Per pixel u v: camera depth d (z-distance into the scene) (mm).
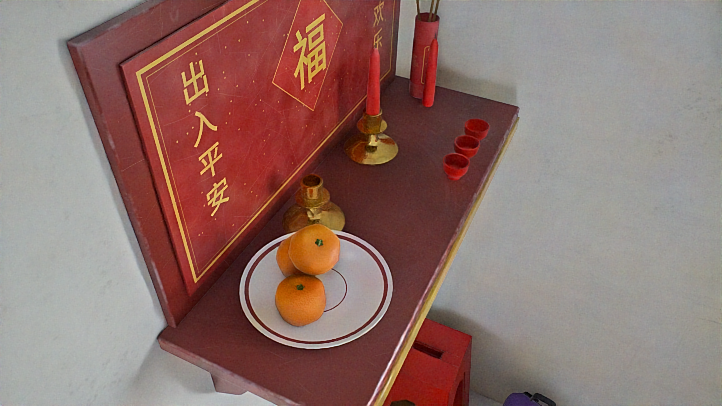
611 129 1125
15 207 426
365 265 723
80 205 484
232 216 685
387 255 752
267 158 720
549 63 1099
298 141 786
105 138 474
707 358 1375
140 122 492
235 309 680
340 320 662
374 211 816
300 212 788
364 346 645
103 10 443
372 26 900
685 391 1476
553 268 1417
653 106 1061
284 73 692
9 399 479
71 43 417
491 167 921
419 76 1018
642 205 1198
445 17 1135
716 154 1064
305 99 766
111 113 464
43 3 395
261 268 713
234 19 568
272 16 629
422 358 1540
